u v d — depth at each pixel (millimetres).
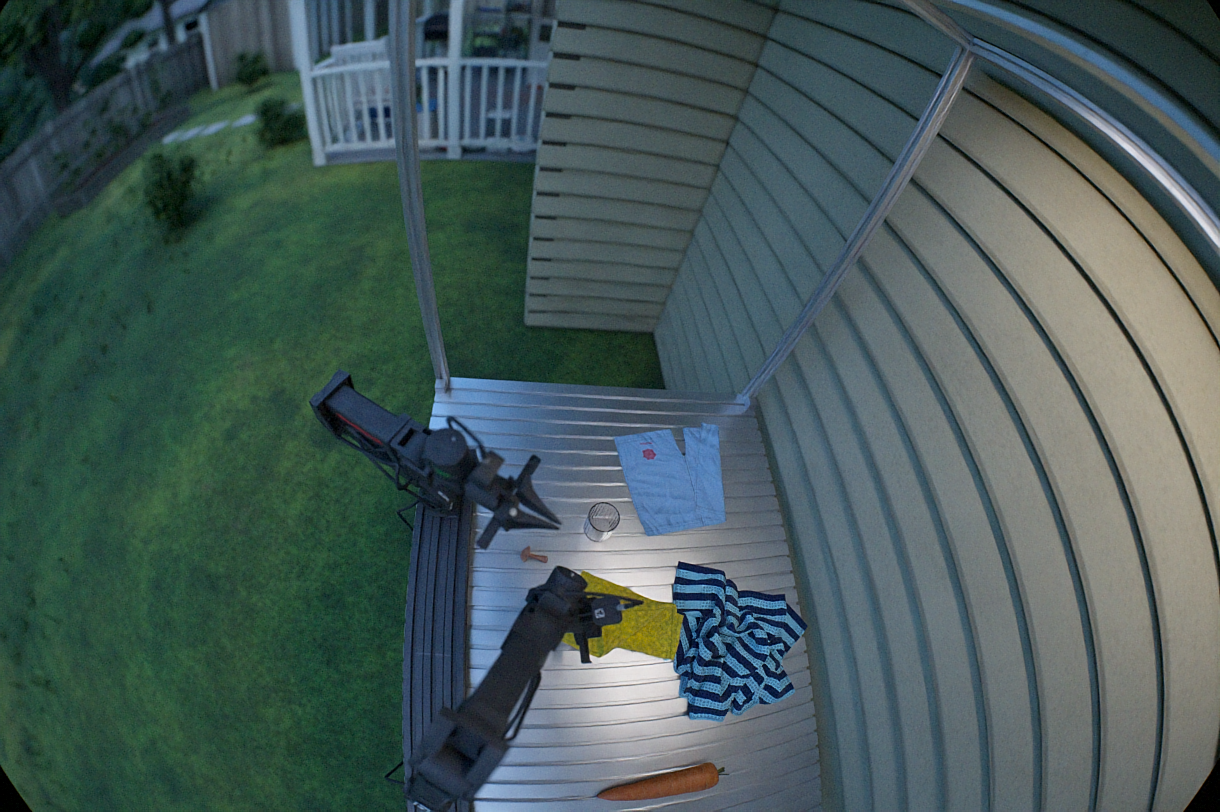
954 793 333
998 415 491
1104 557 259
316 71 2245
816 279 989
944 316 606
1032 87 285
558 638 540
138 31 1953
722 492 1003
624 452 1033
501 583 798
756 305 1286
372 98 2890
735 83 1212
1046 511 380
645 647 754
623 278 1990
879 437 767
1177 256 151
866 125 729
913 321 676
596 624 621
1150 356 216
